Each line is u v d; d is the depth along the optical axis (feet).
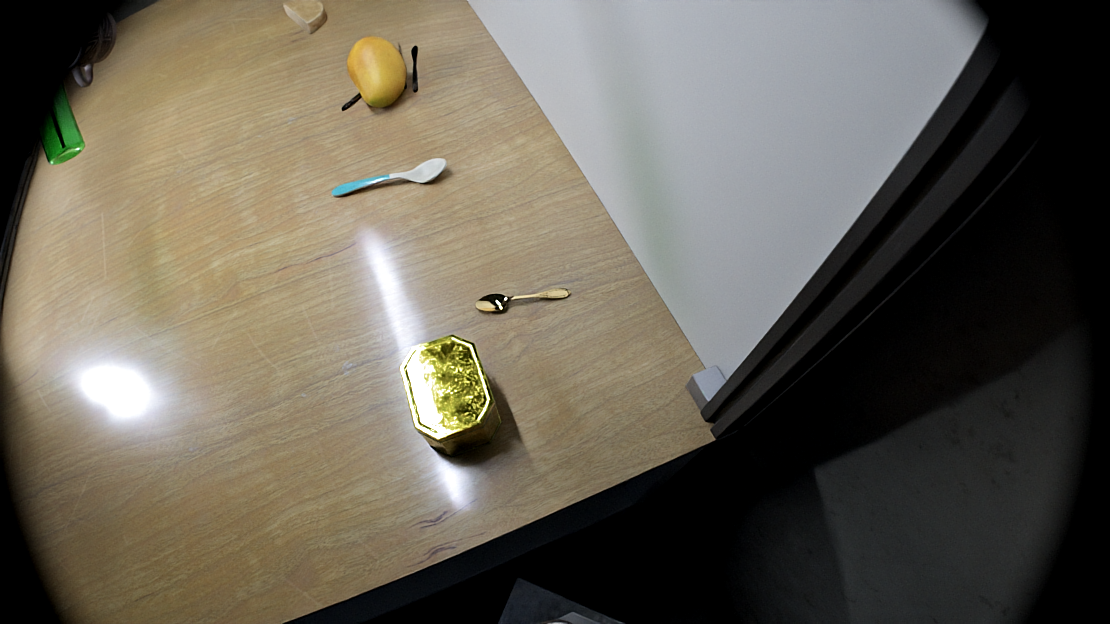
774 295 1.493
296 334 2.216
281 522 1.844
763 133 1.272
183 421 2.029
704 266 1.822
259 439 1.994
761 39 1.137
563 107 2.543
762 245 1.460
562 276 2.341
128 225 2.555
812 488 2.159
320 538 1.819
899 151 0.914
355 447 1.978
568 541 4.202
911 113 0.854
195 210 2.582
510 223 2.489
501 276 2.345
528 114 2.862
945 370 1.291
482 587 4.043
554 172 2.645
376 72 2.753
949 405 1.316
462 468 1.937
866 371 1.597
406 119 2.862
